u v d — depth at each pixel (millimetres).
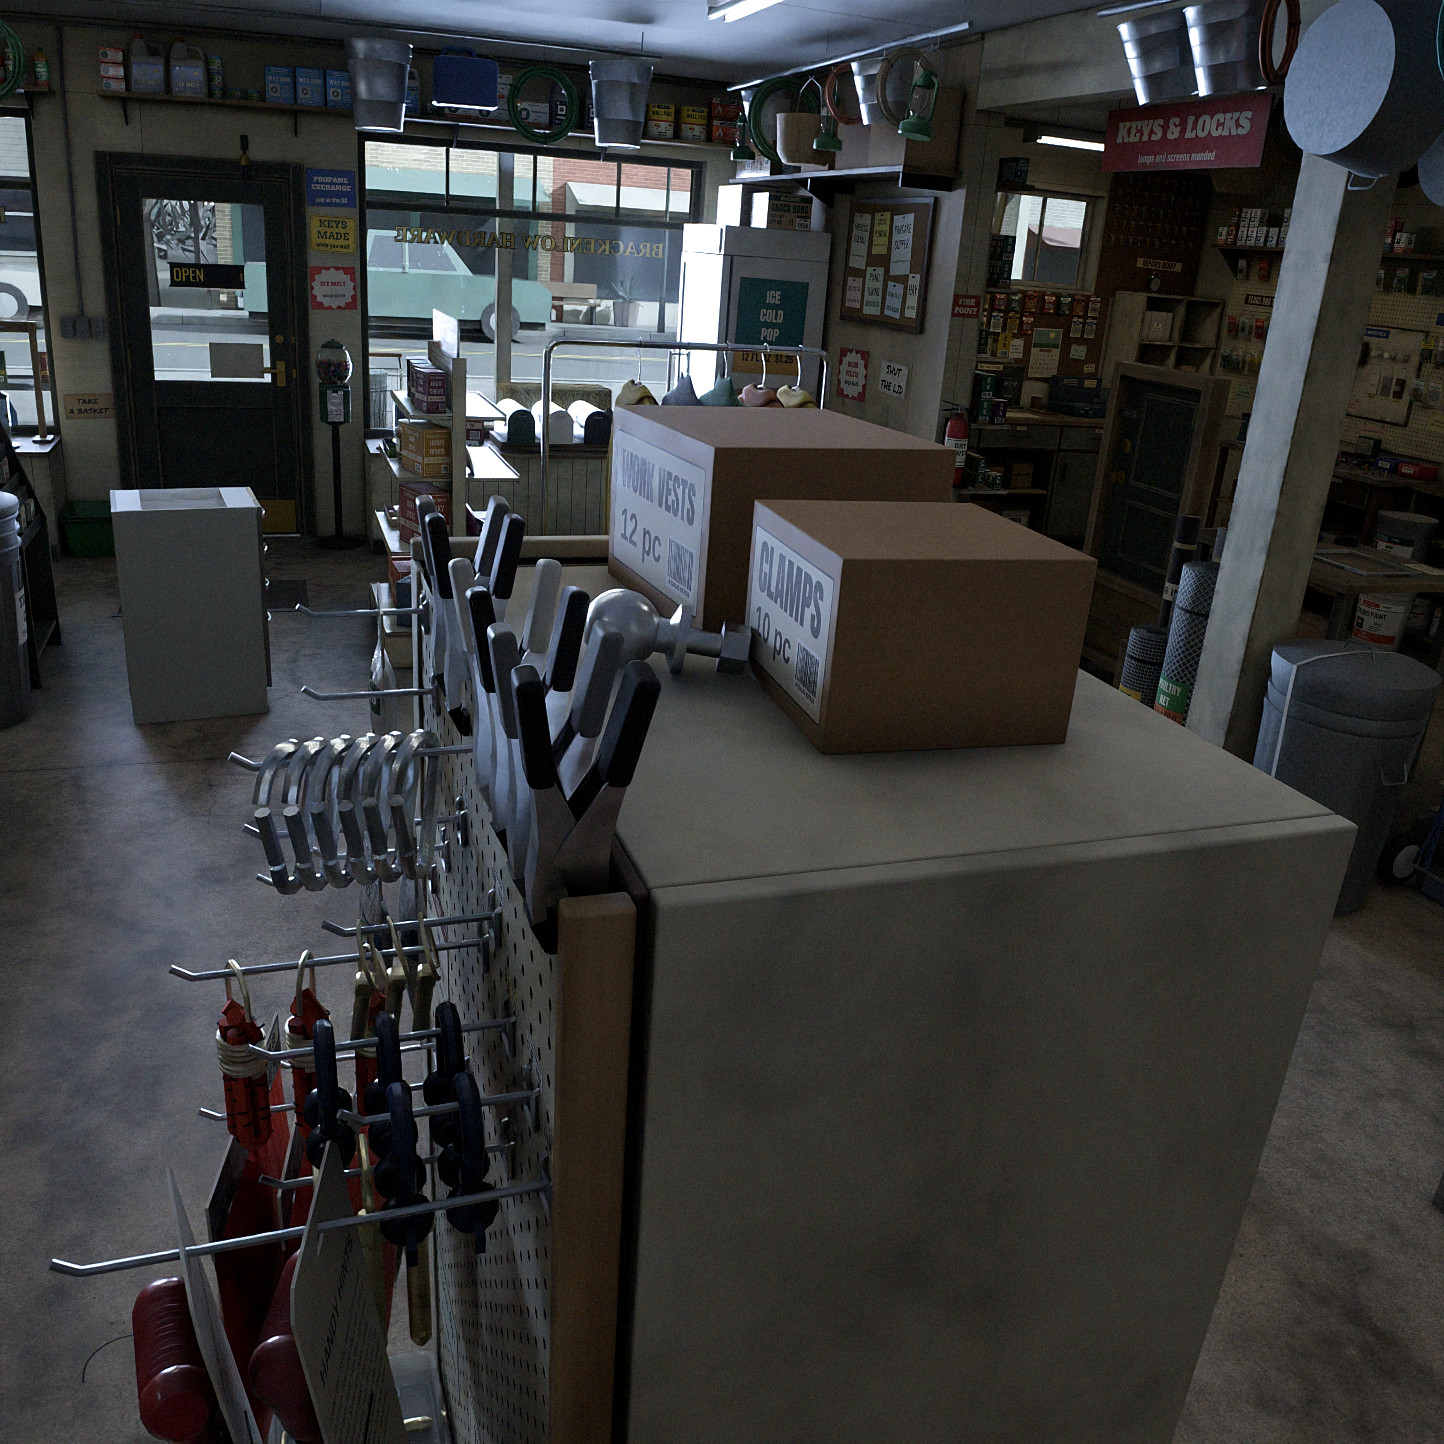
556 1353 694
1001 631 802
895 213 6008
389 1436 768
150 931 3326
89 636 5574
